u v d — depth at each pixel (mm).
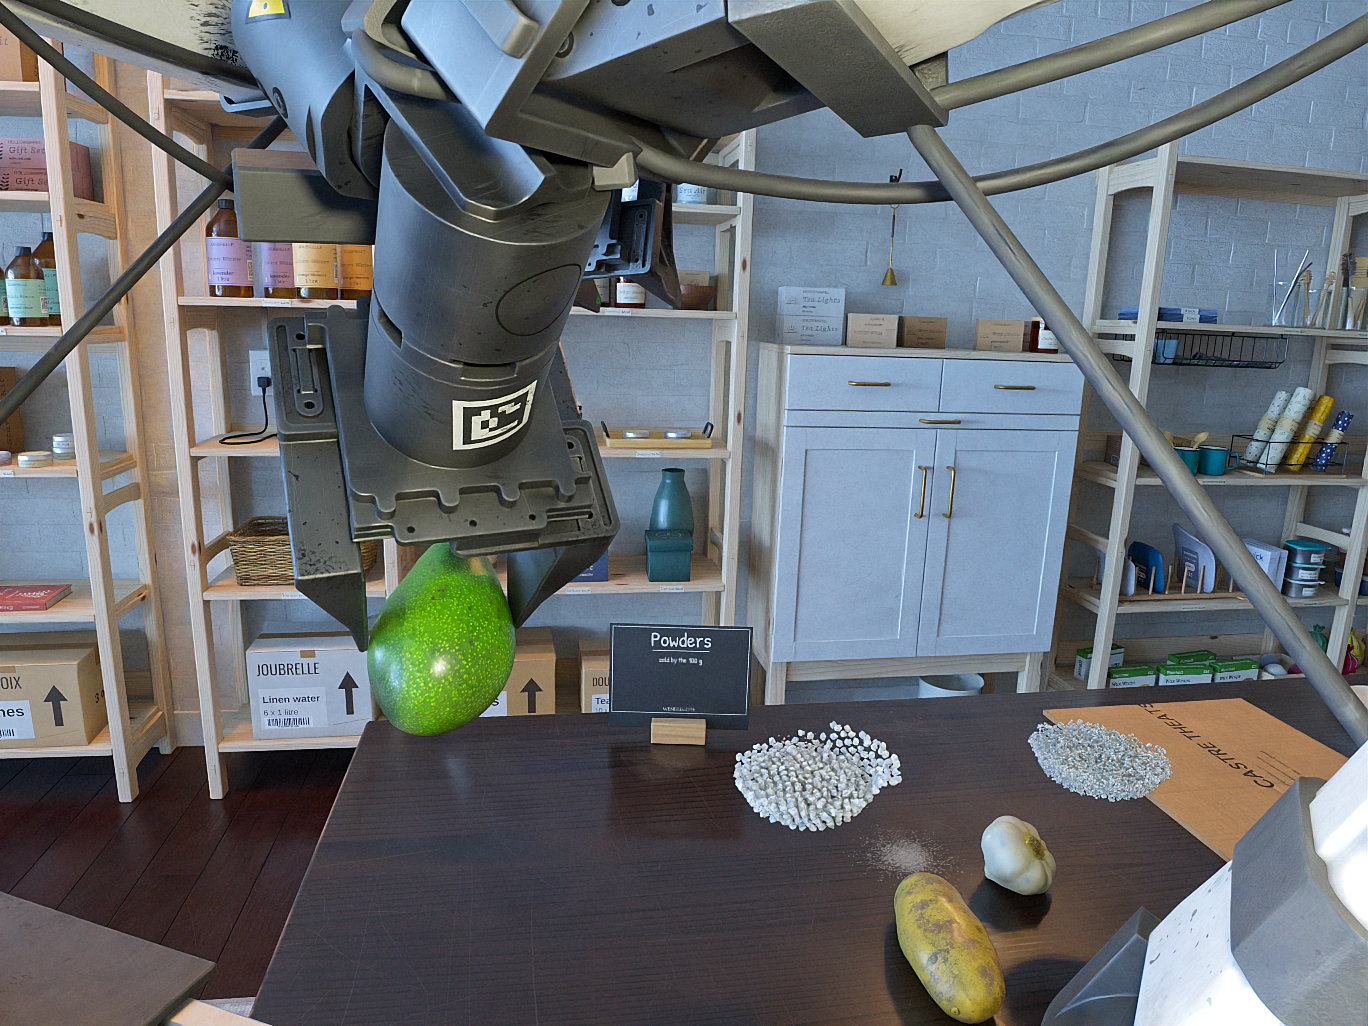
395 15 214
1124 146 225
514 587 369
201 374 2263
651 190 585
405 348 245
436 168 208
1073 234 2571
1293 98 2593
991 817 621
